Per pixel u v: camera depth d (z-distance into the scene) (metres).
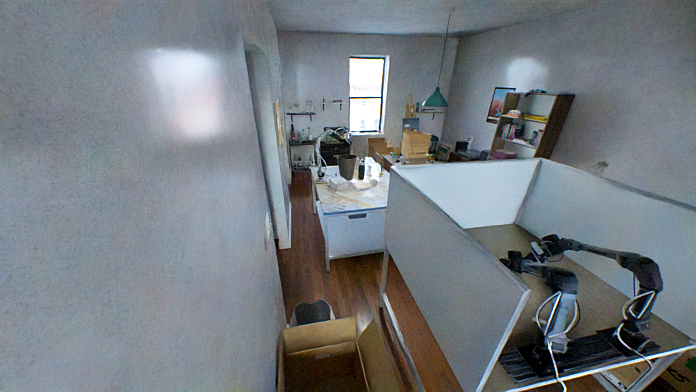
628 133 2.031
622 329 1.089
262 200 1.255
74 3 0.236
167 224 0.365
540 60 3.377
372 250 2.645
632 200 1.345
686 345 1.139
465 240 0.908
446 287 1.061
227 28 0.826
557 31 3.134
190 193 0.449
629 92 2.510
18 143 0.179
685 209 1.159
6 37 0.177
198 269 0.456
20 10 0.188
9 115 0.175
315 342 1.481
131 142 0.301
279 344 1.436
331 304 2.269
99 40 0.264
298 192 4.513
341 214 2.351
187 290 0.408
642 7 2.369
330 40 4.509
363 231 2.969
